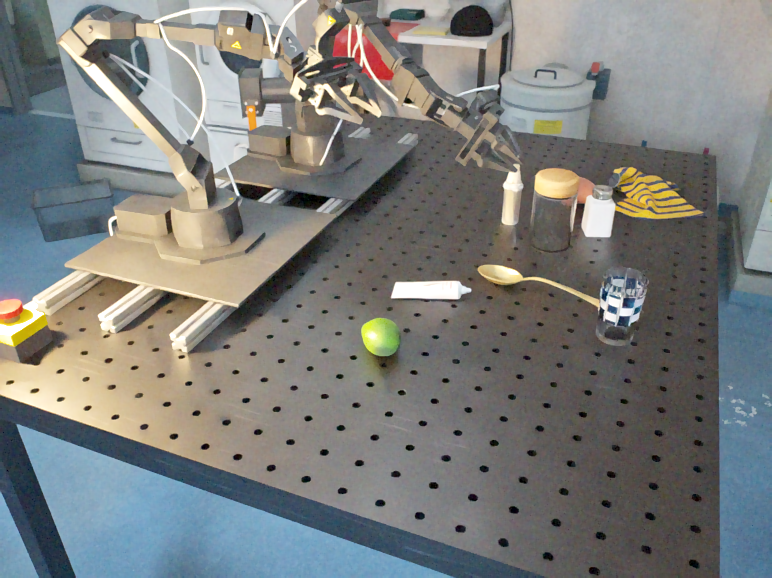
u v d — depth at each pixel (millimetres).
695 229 1440
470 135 1318
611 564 740
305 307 1188
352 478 849
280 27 1136
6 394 991
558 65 3350
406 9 3637
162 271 1227
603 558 746
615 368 1035
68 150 4538
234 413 954
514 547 760
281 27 1082
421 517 809
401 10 3618
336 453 887
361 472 858
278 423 936
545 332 1118
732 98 3328
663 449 888
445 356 1064
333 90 1069
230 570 1769
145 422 939
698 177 1689
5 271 3134
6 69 5061
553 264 1314
